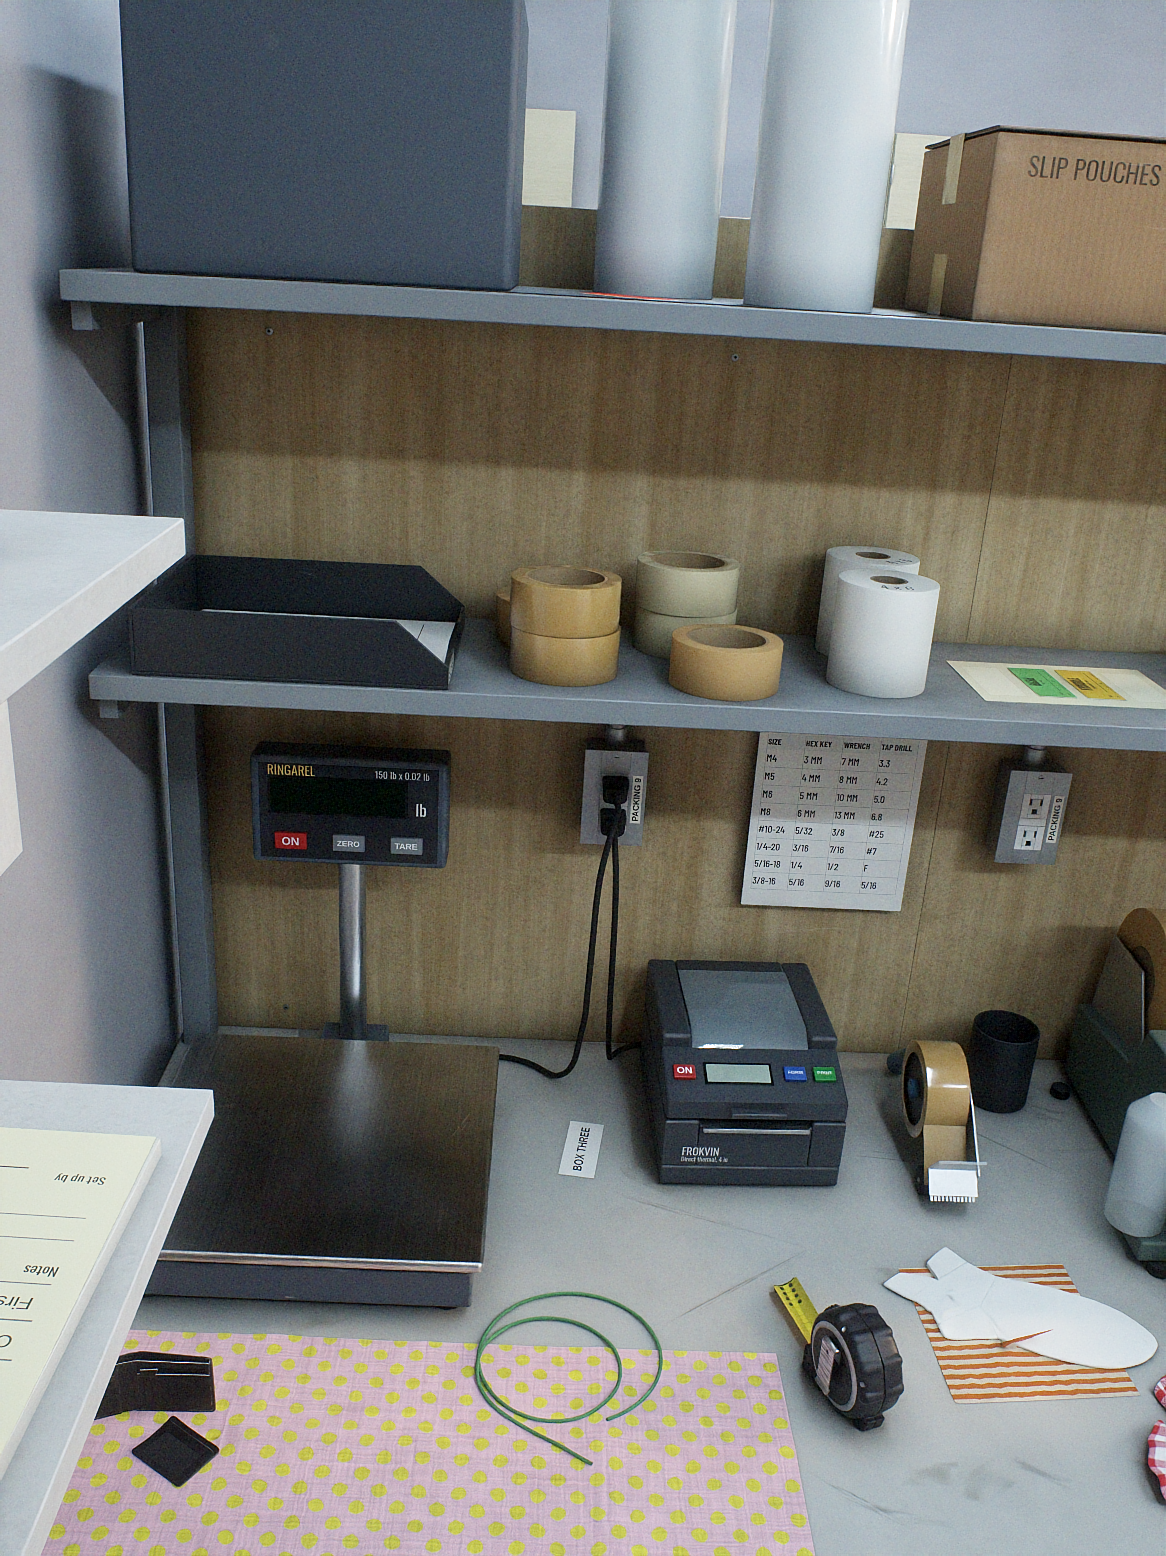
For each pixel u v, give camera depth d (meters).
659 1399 1.204
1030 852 1.614
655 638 1.422
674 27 1.197
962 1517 1.105
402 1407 1.180
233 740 1.601
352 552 1.521
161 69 1.101
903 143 3.464
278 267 1.158
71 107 1.204
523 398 1.461
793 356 1.448
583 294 1.238
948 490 1.502
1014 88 3.698
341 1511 1.078
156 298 1.145
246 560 1.471
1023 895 1.688
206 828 1.617
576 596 1.283
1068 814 1.648
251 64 1.100
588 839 1.601
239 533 1.511
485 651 1.412
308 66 1.101
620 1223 1.426
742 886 1.679
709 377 1.455
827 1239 1.420
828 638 1.462
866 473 1.495
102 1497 1.076
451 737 1.603
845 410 1.469
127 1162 0.714
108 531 0.637
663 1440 1.161
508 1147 1.537
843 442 1.482
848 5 1.104
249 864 1.660
